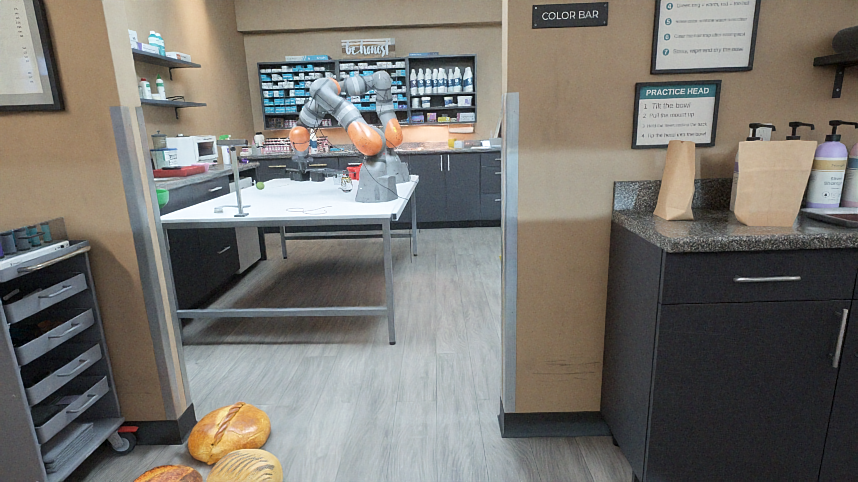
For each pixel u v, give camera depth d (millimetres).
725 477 1466
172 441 1931
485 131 5887
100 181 1689
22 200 1709
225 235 3692
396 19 5439
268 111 5650
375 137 2829
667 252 1299
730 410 1411
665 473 1466
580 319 1789
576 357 1827
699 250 1266
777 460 1450
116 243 1742
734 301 1330
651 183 1643
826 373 1379
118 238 1738
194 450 1805
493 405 2117
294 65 5712
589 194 1677
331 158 5399
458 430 1954
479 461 1773
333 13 5433
